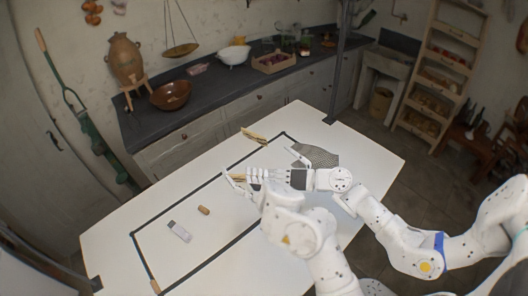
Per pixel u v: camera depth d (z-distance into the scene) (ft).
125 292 1.530
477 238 0.871
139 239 2.024
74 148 3.367
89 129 2.928
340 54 2.599
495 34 3.140
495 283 0.431
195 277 1.771
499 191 0.822
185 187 2.595
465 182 5.143
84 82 2.981
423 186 5.247
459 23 4.058
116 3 2.532
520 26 1.954
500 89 3.844
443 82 5.130
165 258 1.893
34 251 0.753
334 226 1.230
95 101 3.369
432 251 1.143
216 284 1.733
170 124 3.147
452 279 3.155
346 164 2.810
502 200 0.739
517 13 1.978
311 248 1.036
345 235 2.078
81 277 1.276
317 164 2.730
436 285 3.184
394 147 6.469
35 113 2.024
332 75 6.139
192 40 4.349
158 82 4.268
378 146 3.043
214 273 1.815
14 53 1.137
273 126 3.449
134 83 3.036
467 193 4.835
